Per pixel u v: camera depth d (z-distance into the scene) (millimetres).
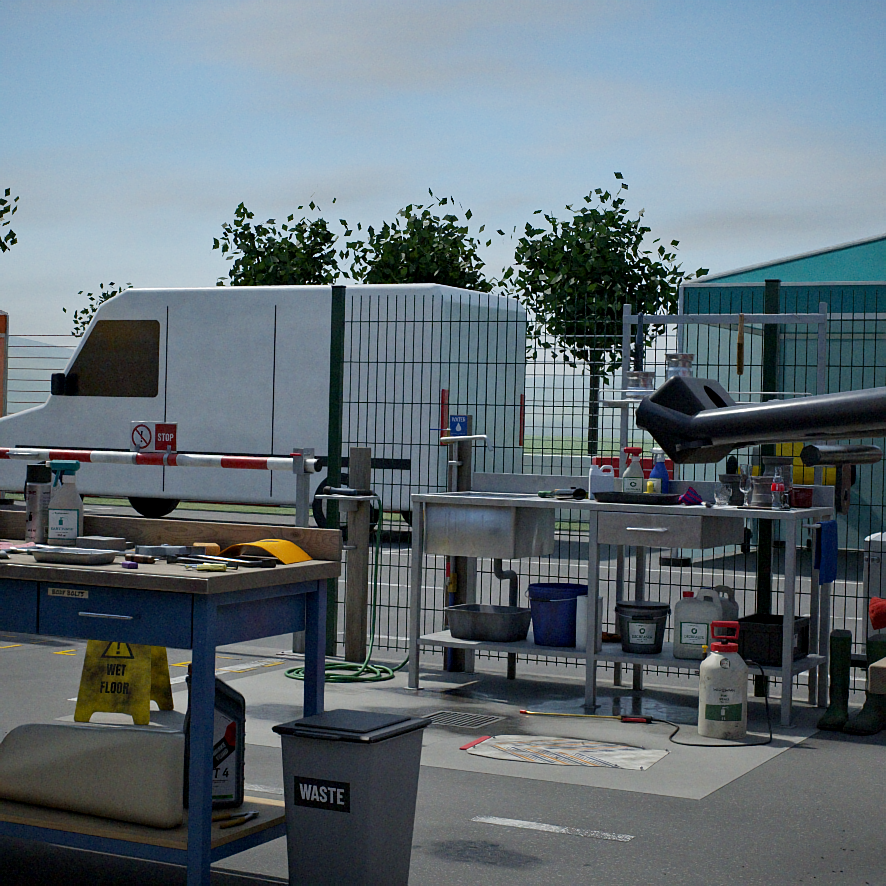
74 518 4760
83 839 4156
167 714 6895
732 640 7165
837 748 6533
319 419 17096
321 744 4067
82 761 4259
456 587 8271
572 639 7550
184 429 17807
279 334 17303
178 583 3979
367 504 8532
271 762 5996
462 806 5384
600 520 7298
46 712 6880
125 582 4046
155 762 4135
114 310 18203
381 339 16790
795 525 6957
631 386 7754
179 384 17836
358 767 4027
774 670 6985
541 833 5055
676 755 6304
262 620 4279
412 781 4228
